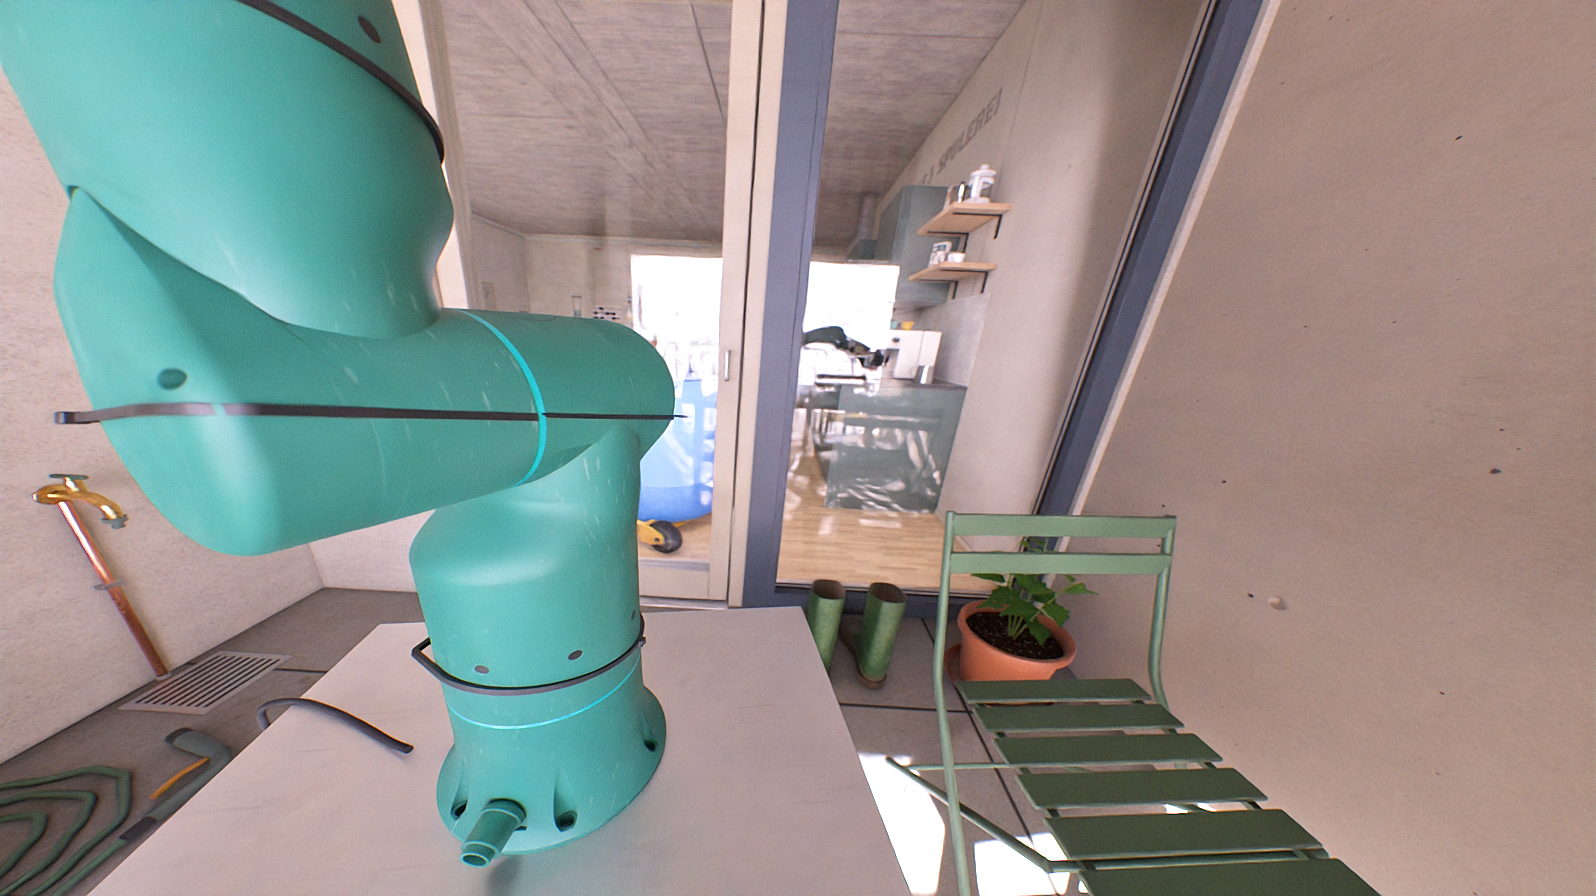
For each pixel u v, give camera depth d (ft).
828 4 3.082
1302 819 2.445
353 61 0.492
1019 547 4.908
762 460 4.385
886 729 3.572
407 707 1.282
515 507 0.799
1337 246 2.527
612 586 0.890
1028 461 5.370
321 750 1.143
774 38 3.184
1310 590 2.504
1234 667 2.862
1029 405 5.459
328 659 4.019
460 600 0.764
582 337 0.774
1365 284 2.389
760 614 1.786
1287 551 2.631
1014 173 6.382
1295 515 2.608
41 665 3.115
